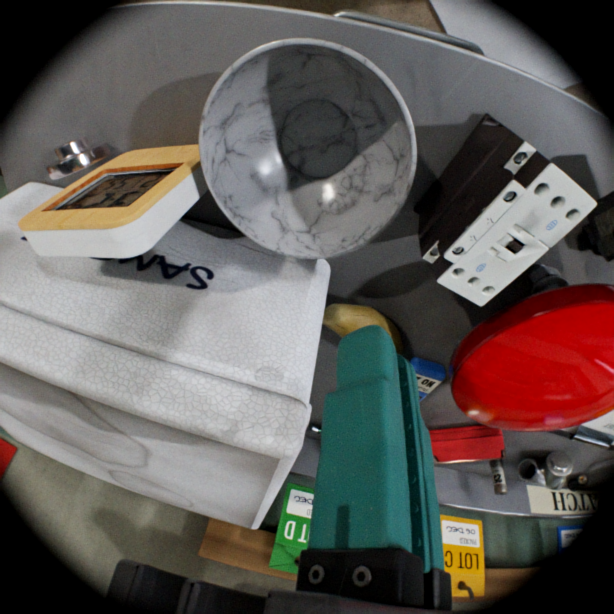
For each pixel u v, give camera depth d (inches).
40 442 12.07
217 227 11.62
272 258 10.85
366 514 2.56
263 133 8.60
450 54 6.91
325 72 7.03
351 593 2.11
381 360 3.95
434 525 3.08
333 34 7.13
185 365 7.33
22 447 19.28
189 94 8.71
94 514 17.66
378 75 5.62
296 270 10.63
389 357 4.03
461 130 8.07
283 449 6.37
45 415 8.61
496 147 6.48
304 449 22.18
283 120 8.61
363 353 4.18
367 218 8.63
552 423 11.07
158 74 8.41
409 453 3.59
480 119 7.77
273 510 19.99
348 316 10.90
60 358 6.58
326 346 15.40
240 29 7.35
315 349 8.75
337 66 6.65
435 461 20.10
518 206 5.73
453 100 7.62
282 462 6.68
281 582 17.04
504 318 9.13
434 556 2.80
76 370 6.48
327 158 9.22
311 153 9.20
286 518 17.86
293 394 7.30
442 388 15.96
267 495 8.93
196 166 8.25
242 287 9.47
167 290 8.75
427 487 3.34
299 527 17.61
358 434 3.23
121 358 6.94
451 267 6.97
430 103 7.79
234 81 6.58
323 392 18.32
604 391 9.15
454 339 13.44
